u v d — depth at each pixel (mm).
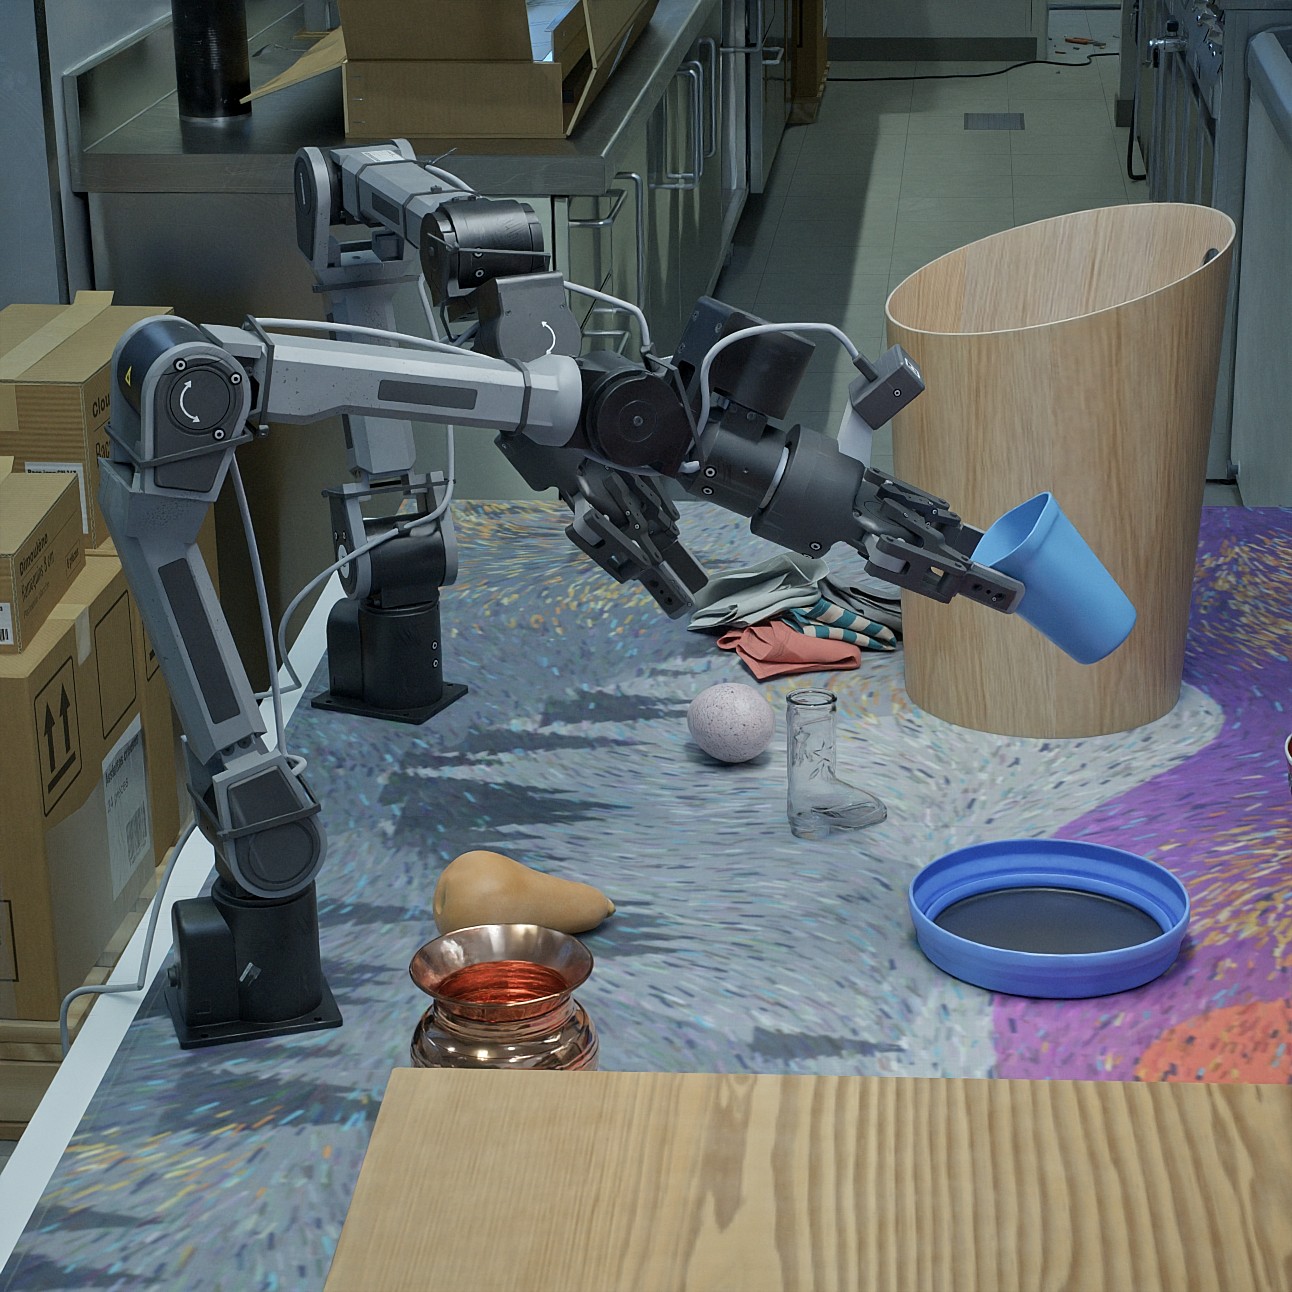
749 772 2199
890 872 2029
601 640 2471
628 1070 1770
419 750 2250
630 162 4482
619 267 4369
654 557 2012
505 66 3854
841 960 1904
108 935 3364
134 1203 1636
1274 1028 1808
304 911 1812
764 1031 1814
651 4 4605
